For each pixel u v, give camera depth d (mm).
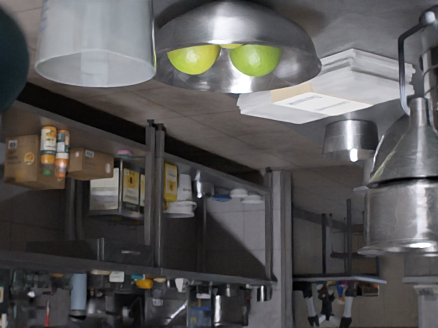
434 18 727
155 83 4314
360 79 846
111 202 5218
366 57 852
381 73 867
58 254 4581
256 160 6355
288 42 686
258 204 6755
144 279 4860
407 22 770
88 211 5270
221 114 4955
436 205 464
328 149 1149
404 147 492
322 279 8257
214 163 6480
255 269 6679
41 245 4638
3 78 91
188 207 5697
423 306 6083
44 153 4292
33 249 4657
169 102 4687
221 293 5910
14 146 4555
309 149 5947
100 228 5717
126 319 5860
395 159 488
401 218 468
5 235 4851
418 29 724
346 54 848
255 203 6768
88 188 5298
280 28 687
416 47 840
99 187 5267
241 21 678
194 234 6900
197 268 6892
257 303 6627
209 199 6944
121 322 5838
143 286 5232
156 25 782
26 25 3457
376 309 10213
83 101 4666
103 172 4983
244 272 6714
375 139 1146
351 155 1207
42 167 4532
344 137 1137
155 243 5049
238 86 812
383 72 869
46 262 4022
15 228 4935
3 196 4862
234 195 6327
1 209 4837
